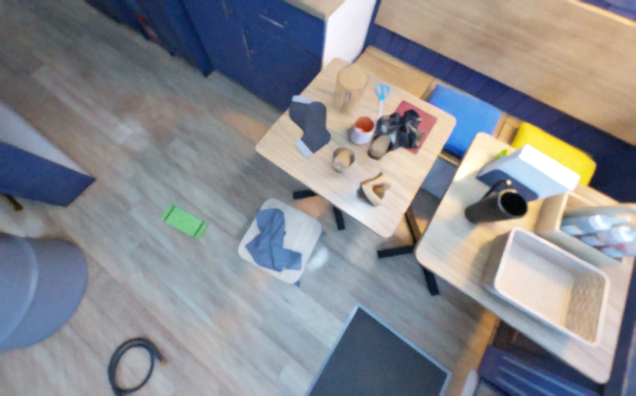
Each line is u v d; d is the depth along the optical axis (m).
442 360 1.241
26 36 2.047
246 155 1.655
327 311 1.319
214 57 1.651
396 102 0.910
